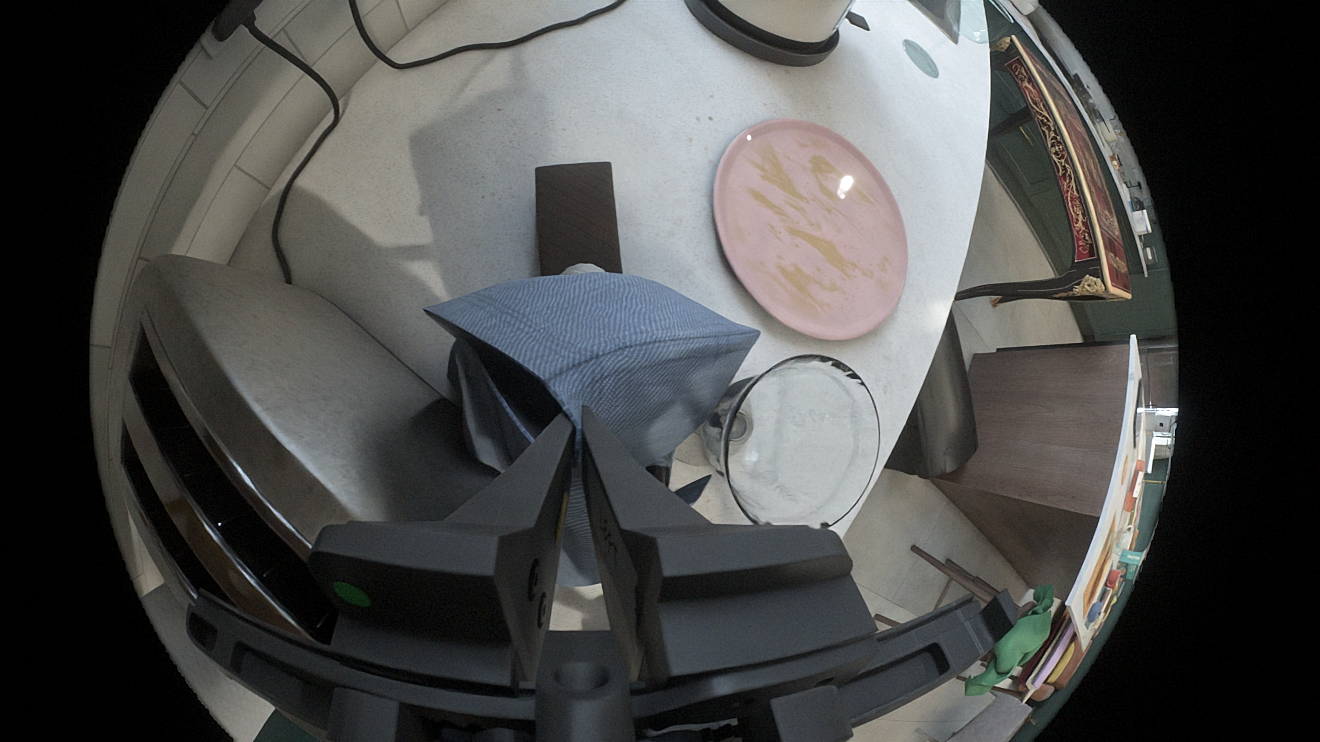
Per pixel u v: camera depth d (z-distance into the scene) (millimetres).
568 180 263
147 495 91
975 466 1181
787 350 331
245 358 110
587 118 308
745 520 324
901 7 387
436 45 287
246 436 98
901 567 1395
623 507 77
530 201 301
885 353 348
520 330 148
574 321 160
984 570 1509
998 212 1550
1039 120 669
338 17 188
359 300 279
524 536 62
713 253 322
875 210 339
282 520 99
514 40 293
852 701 51
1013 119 1061
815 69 346
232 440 97
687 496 231
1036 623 705
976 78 409
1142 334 1045
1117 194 764
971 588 1037
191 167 146
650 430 159
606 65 312
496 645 50
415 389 242
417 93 285
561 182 263
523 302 168
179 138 113
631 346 140
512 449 194
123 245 93
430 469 164
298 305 194
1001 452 1090
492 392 190
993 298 1479
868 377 344
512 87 299
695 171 322
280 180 263
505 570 52
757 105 333
